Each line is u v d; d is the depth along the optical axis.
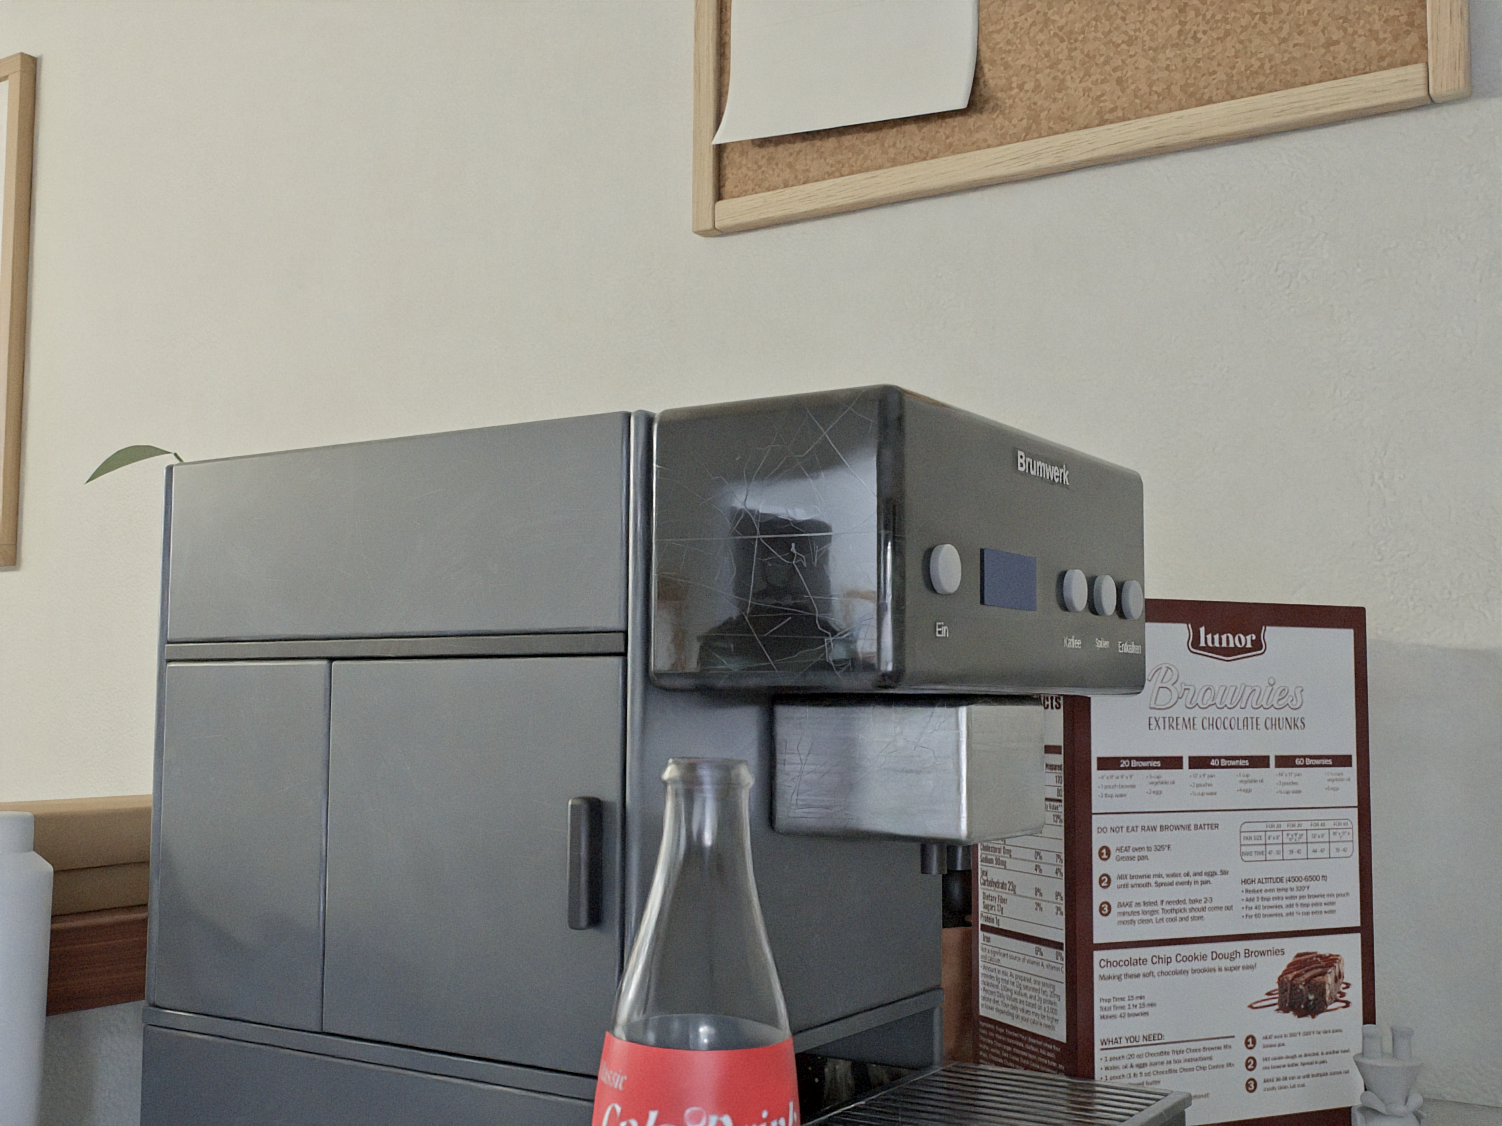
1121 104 1.084
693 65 1.272
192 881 0.751
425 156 1.450
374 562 0.701
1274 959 0.862
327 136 1.522
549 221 1.365
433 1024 0.665
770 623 0.590
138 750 1.609
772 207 1.222
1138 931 0.829
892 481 0.569
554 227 1.362
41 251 1.756
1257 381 1.033
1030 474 0.665
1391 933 0.967
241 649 0.744
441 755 0.672
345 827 0.700
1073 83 1.104
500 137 1.402
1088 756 0.824
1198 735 0.853
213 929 0.741
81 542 1.682
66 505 1.700
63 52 1.759
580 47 1.360
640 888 0.616
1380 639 0.982
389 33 1.486
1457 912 0.948
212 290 1.596
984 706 0.656
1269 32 1.033
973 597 0.615
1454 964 0.947
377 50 1.493
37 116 1.777
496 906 0.651
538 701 0.646
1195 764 0.851
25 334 1.760
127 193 1.681
